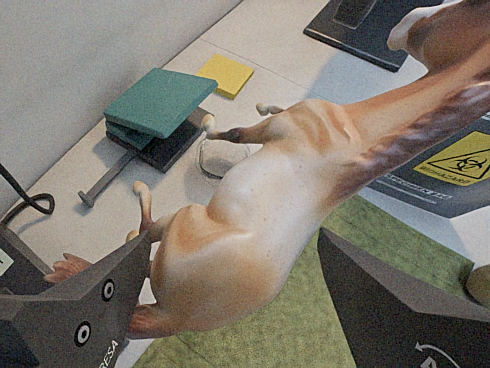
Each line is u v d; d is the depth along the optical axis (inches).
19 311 2.32
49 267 12.50
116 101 14.01
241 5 20.59
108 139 15.55
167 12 14.99
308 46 18.31
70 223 13.62
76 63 12.28
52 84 11.93
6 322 2.25
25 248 11.68
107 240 13.19
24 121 11.90
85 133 15.90
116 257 4.16
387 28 18.14
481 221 12.67
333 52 18.00
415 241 12.28
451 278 11.50
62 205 14.03
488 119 8.25
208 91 12.77
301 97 16.33
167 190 14.10
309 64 17.55
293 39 18.66
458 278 11.49
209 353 10.91
